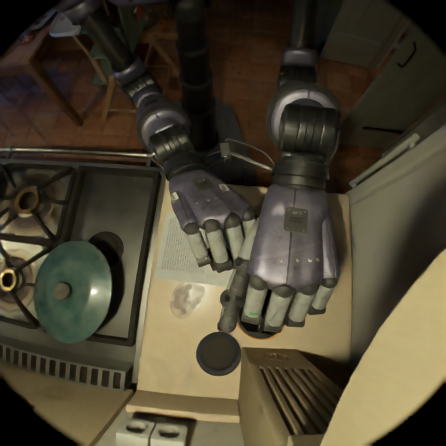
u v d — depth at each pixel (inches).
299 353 23.63
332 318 26.15
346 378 24.44
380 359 4.29
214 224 15.83
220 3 88.91
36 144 69.83
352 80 79.70
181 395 23.48
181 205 17.22
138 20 46.47
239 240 16.47
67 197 29.57
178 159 19.32
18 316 26.49
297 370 18.76
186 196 17.90
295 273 13.01
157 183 30.30
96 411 18.17
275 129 18.36
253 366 19.30
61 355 24.26
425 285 3.52
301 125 13.91
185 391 23.80
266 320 14.70
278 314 13.93
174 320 25.69
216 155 57.99
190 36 30.45
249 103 75.51
